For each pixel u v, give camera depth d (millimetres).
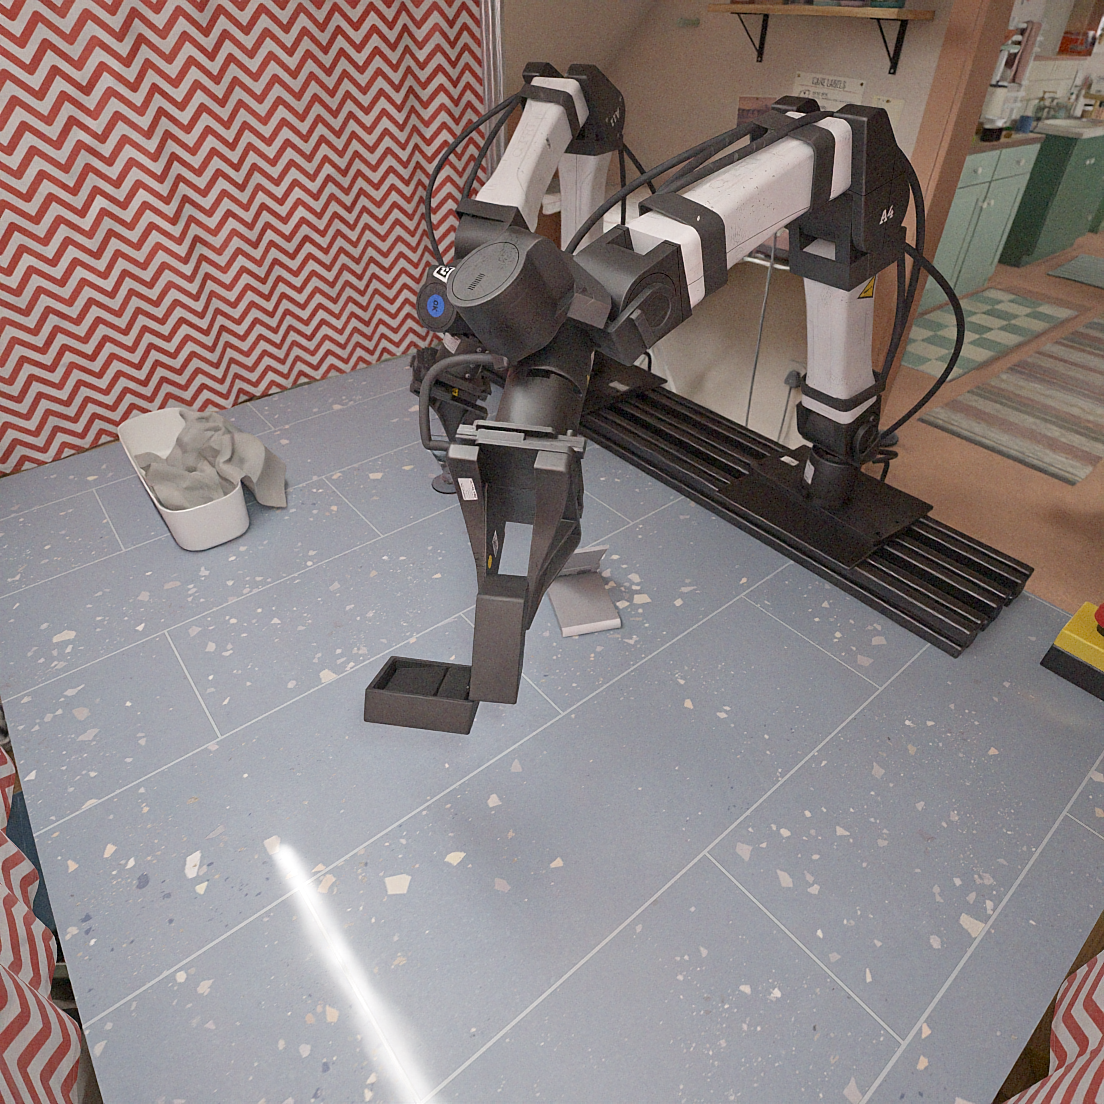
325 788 602
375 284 1222
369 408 1152
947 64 1566
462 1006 471
